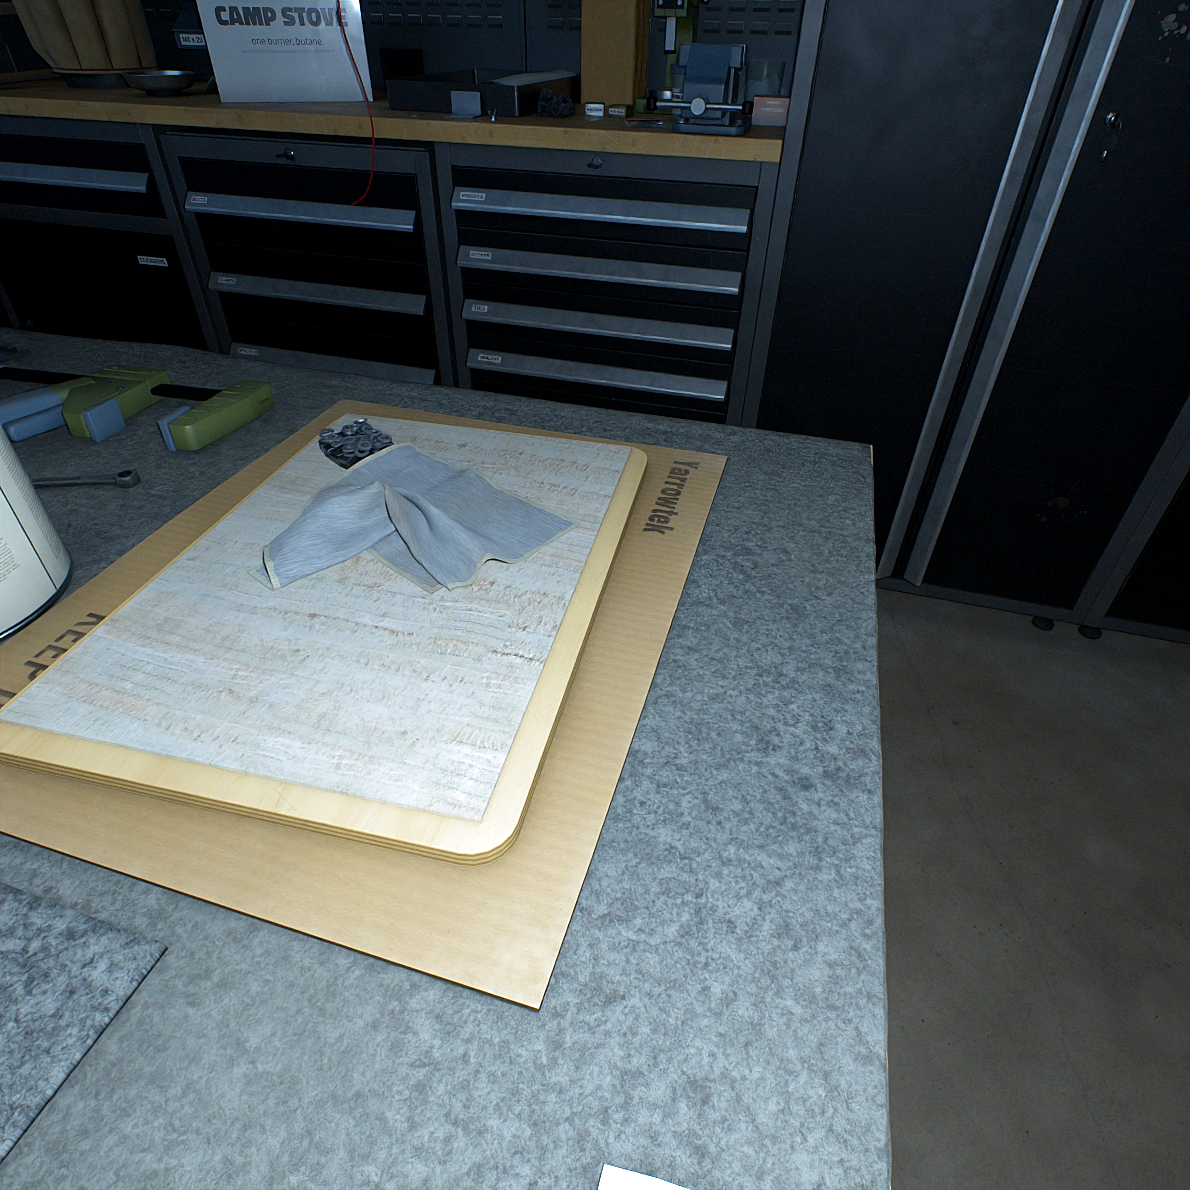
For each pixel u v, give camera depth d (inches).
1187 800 53.37
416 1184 10.21
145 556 21.30
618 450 25.60
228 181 63.67
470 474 23.53
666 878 13.86
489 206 57.40
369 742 15.34
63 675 16.73
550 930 12.81
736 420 63.01
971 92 45.84
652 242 56.87
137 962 12.32
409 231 60.42
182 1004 12.00
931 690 61.68
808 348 57.81
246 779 14.70
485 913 13.04
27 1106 10.70
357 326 68.44
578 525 21.81
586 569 20.34
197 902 13.36
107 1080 11.15
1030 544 61.99
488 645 17.71
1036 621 68.23
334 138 61.35
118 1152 10.45
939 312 53.62
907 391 57.55
